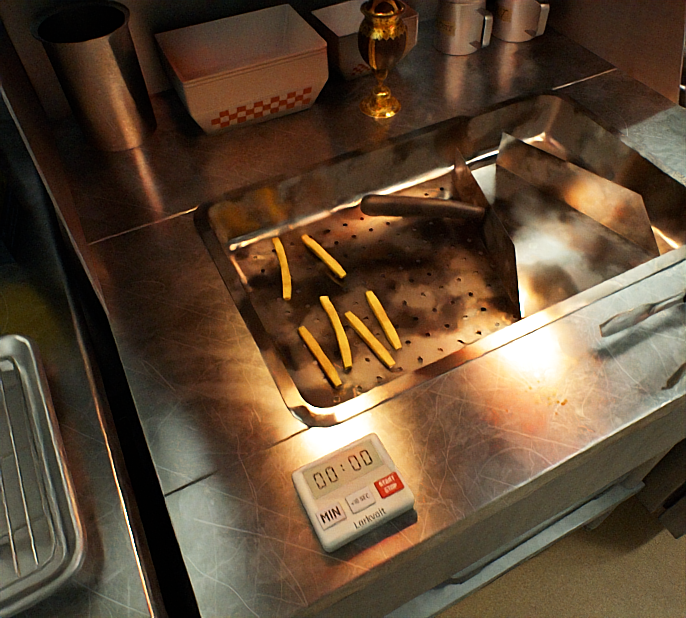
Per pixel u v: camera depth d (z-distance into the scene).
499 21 0.875
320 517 0.411
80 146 0.736
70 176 0.697
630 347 0.521
